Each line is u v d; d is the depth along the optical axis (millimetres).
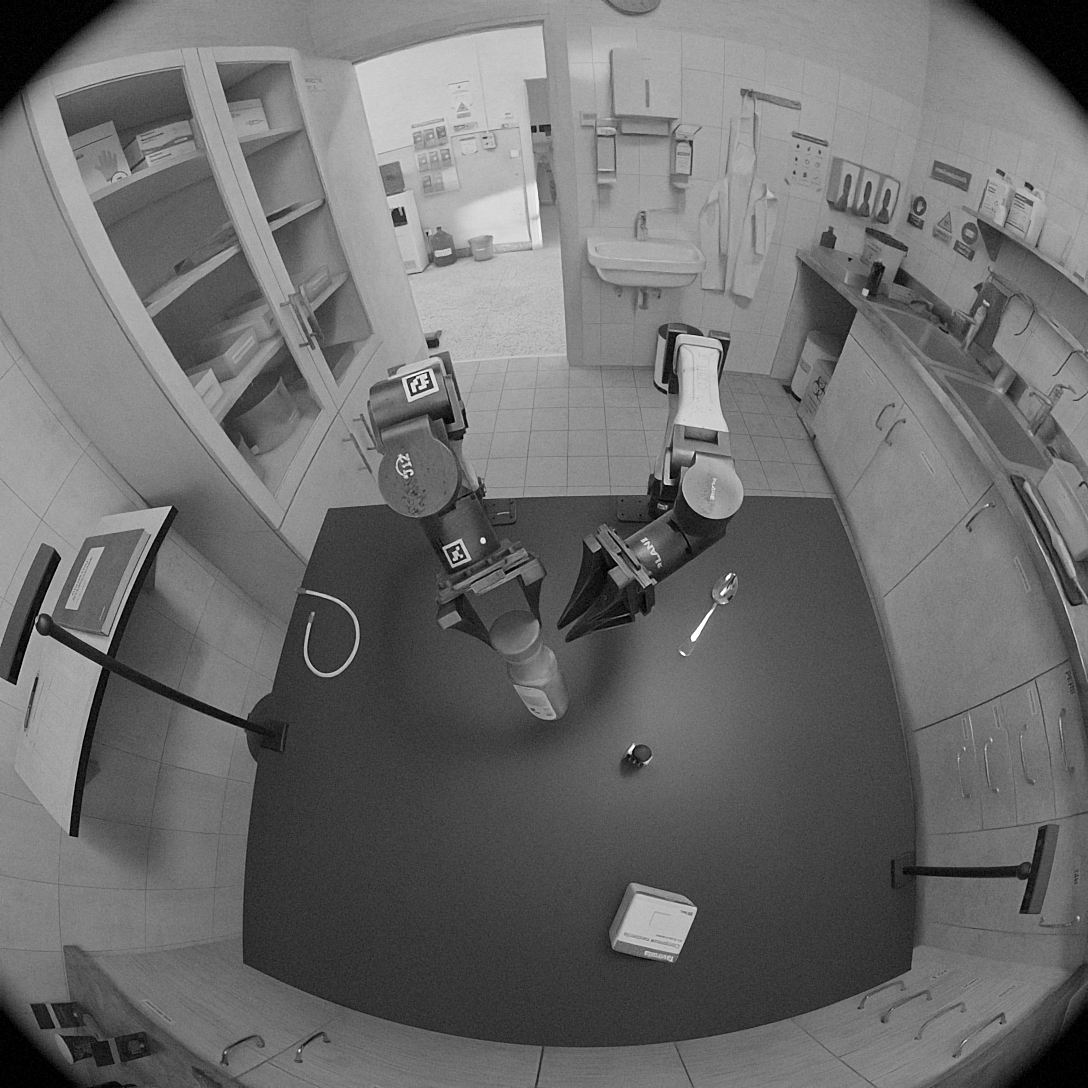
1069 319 470
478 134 2763
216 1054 229
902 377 1106
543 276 3420
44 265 215
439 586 345
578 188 1522
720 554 846
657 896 460
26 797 305
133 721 690
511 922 511
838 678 673
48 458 459
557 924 506
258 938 462
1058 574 504
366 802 631
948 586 962
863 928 403
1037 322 636
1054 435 693
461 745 683
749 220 1491
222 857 877
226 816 954
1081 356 469
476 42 1830
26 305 249
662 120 1122
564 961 467
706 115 1093
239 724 592
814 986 363
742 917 473
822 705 651
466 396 2381
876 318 1140
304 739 696
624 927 434
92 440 572
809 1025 465
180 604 914
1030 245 442
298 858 566
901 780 540
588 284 1993
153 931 493
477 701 725
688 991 411
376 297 1673
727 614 773
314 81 717
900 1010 349
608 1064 488
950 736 859
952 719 867
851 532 1662
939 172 767
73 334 348
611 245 1676
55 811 275
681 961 446
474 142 2841
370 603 851
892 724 602
